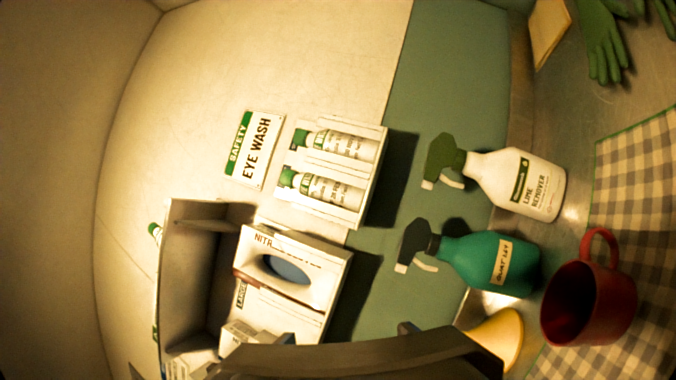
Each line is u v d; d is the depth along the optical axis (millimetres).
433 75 501
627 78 105
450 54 495
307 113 565
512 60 433
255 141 587
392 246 489
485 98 466
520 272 288
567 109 274
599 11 112
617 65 115
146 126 741
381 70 532
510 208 307
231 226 546
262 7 657
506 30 459
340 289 472
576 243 206
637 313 55
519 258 295
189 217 459
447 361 56
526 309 272
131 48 794
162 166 683
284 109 582
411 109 507
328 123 451
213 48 686
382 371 58
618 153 141
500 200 308
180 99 696
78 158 691
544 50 338
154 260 660
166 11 864
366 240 503
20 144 304
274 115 581
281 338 121
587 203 200
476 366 56
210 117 644
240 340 467
